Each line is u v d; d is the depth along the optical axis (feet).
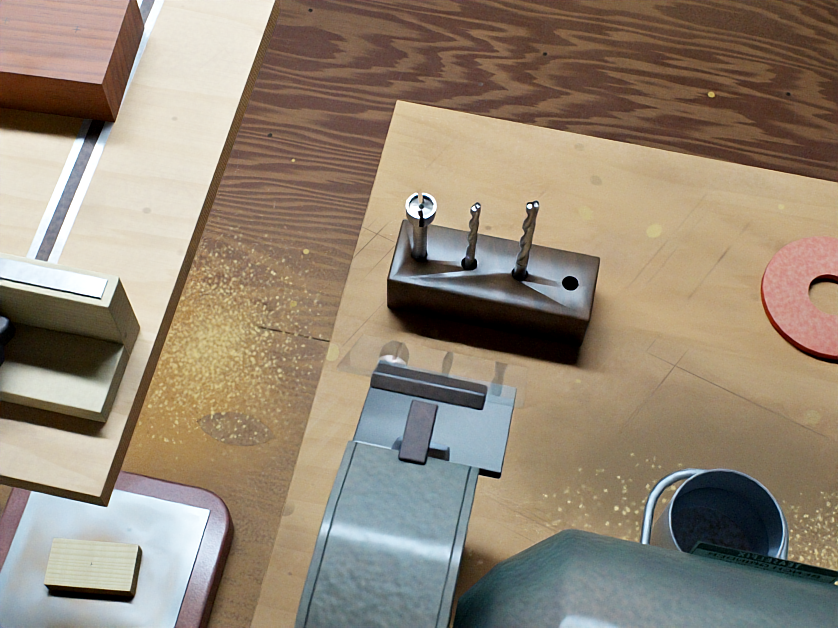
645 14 6.759
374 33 6.662
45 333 2.156
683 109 6.465
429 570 1.559
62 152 2.396
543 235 2.806
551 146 2.921
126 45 2.436
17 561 5.106
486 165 2.892
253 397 5.659
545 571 1.749
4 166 2.378
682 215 2.838
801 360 2.672
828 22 6.757
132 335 2.181
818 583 1.813
